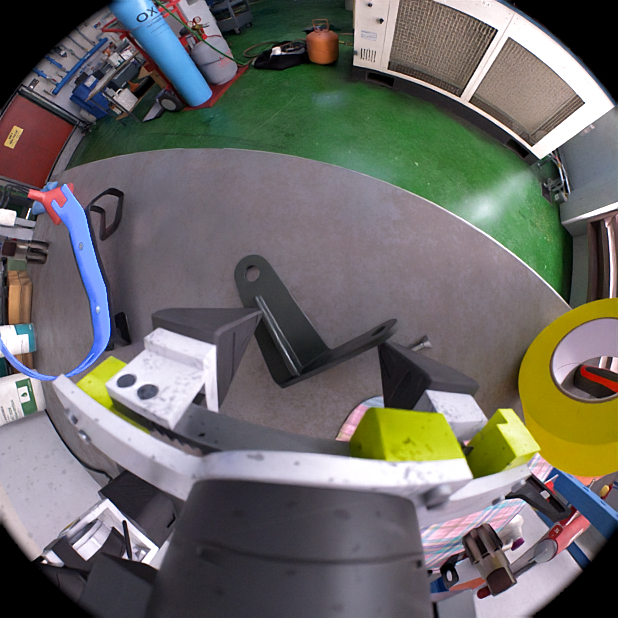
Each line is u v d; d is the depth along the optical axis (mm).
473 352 121
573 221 633
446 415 50
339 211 126
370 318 127
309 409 134
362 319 128
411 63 592
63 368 172
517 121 542
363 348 90
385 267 125
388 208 122
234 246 133
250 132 965
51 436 188
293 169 127
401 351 91
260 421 138
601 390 58
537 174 759
